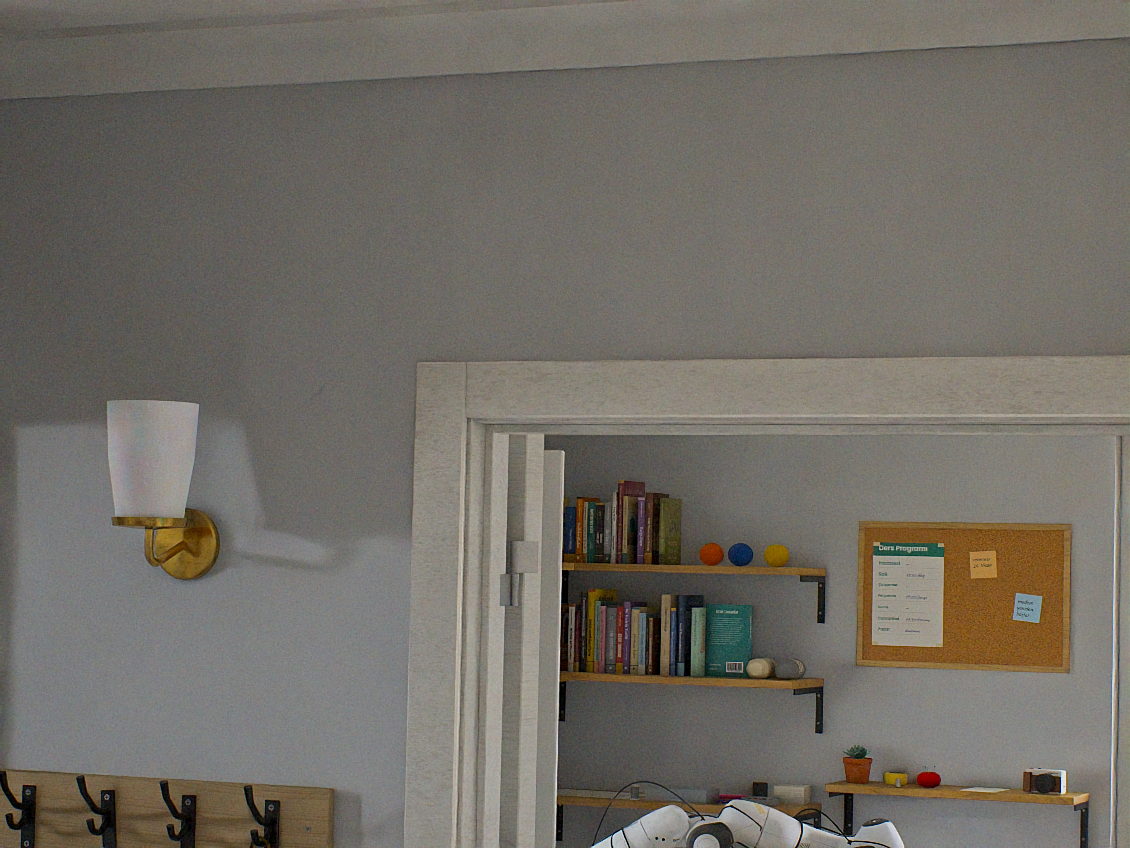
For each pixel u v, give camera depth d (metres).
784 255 3.474
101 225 3.876
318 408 3.724
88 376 3.871
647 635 7.923
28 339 3.914
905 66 3.426
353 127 3.727
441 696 3.612
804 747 7.958
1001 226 3.366
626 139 3.568
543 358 3.597
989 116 3.380
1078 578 7.673
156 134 3.849
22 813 3.846
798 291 3.464
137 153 3.860
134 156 3.861
